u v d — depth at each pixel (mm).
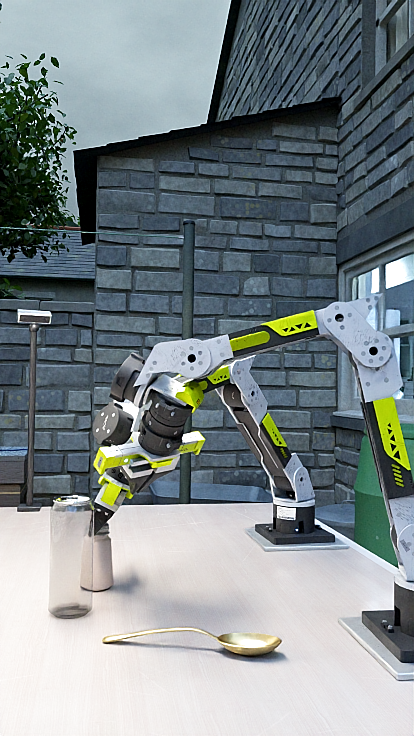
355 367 902
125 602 1021
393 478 850
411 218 3442
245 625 930
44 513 1715
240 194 4421
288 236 4471
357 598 1058
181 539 1447
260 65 6814
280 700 708
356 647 857
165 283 4313
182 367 889
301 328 870
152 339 4282
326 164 4532
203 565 1239
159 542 1416
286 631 910
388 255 3824
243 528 1569
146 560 1268
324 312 867
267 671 780
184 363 890
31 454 1760
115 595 1054
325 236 4516
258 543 1399
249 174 4435
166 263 4314
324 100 4463
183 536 1476
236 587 1106
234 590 1089
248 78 7316
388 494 850
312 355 4489
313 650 845
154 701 702
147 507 1821
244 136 4451
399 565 904
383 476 852
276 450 1358
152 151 4338
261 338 877
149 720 662
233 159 4427
